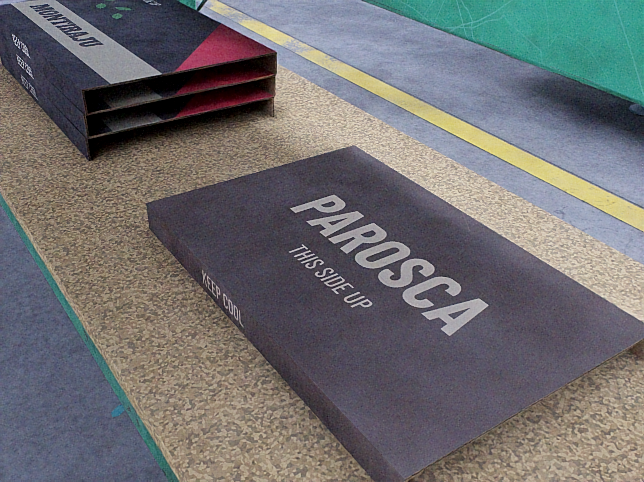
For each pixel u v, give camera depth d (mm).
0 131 1095
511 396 596
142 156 1036
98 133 1013
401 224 825
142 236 856
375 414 575
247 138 1098
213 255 761
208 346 693
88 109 992
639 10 141
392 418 572
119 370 662
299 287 716
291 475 567
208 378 656
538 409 634
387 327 667
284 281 724
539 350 646
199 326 718
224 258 756
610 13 146
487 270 750
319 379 607
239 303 694
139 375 657
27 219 882
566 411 633
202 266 751
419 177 1003
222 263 749
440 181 995
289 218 829
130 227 872
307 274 736
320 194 880
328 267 747
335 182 907
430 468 576
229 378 656
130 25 1208
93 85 970
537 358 636
